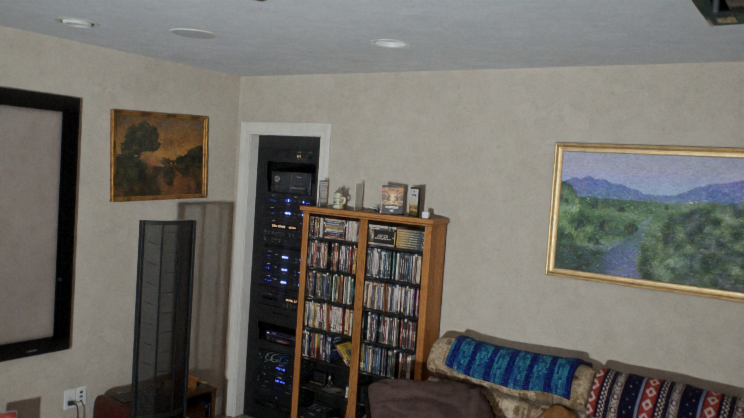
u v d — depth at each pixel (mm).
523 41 3088
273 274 4935
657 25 2627
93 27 3442
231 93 4928
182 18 3081
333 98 4528
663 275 3392
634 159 3462
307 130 4636
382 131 4319
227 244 5021
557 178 3674
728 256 3233
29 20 3369
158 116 4392
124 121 4196
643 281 3439
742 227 3200
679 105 3367
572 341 3667
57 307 3923
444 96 4077
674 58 3248
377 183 4343
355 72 4396
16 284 3730
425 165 4151
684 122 3355
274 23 3057
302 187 4778
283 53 3847
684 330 3363
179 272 3844
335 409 4415
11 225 3680
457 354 3637
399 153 4251
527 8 2501
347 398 4245
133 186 4290
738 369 3235
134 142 4268
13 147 3654
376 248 4117
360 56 3777
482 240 3949
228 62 4328
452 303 4058
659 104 3418
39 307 3850
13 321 3733
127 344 4373
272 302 4942
